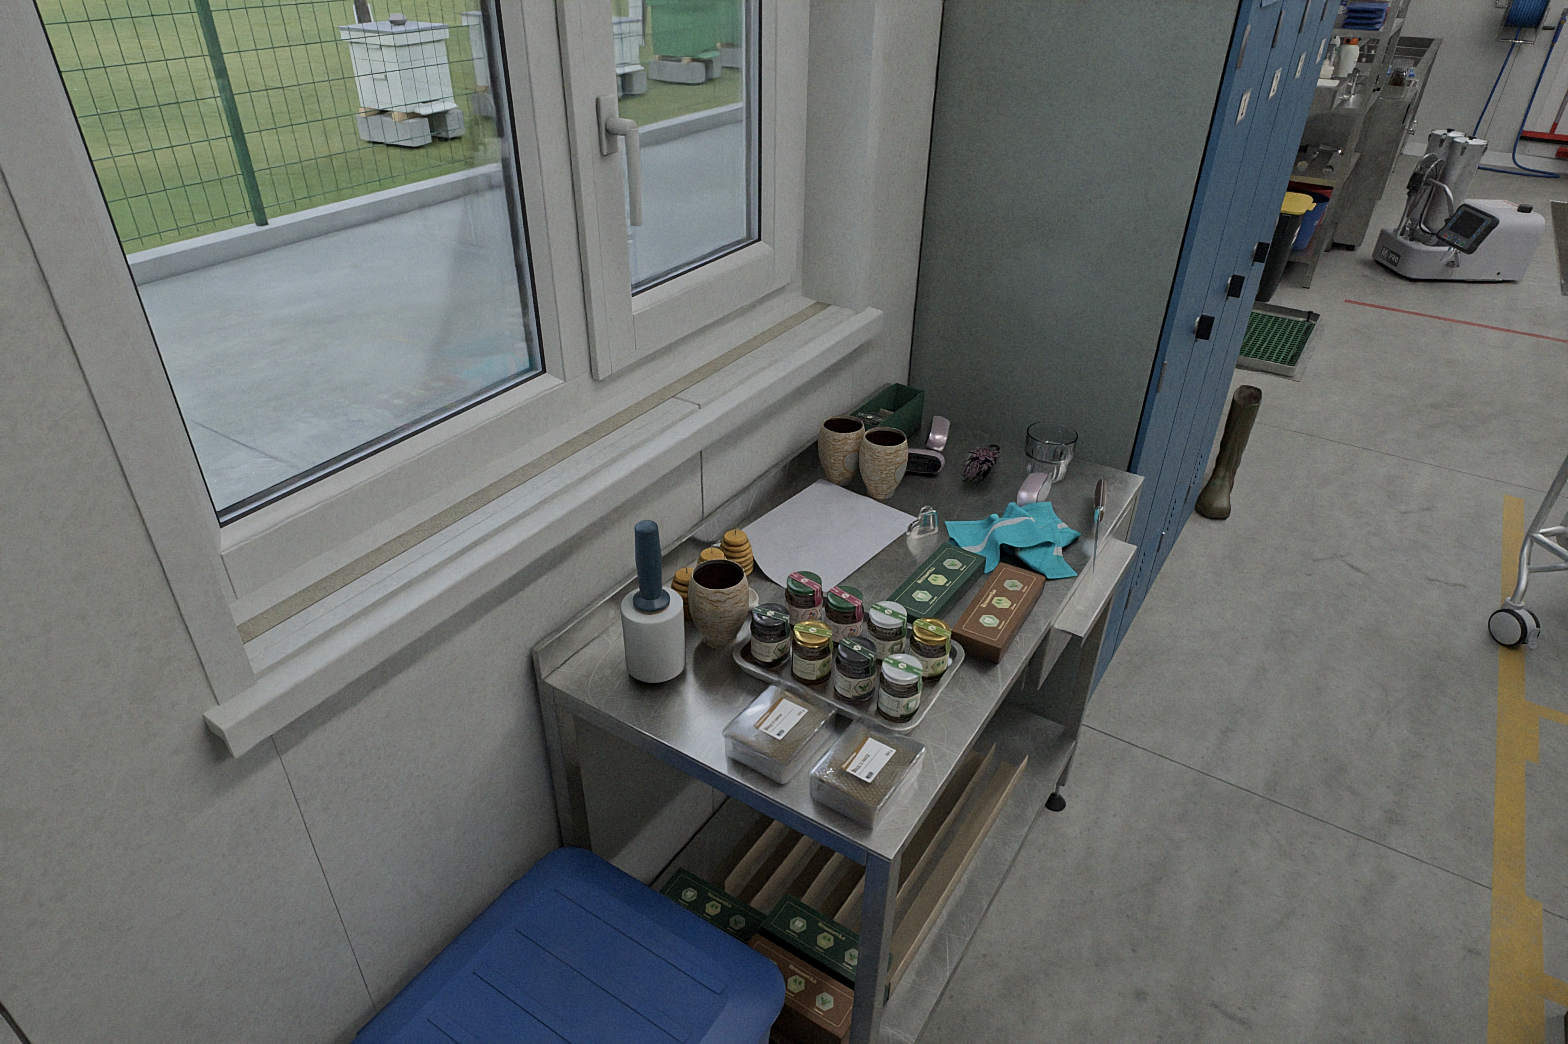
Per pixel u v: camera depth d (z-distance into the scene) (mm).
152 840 896
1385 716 2477
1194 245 1668
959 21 1692
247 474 3426
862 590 1461
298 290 5002
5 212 656
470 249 5610
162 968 948
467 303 4874
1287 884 2049
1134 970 1880
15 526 720
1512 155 7686
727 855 1827
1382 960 1903
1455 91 7759
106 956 892
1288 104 2113
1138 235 1692
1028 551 1519
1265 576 2987
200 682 888
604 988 1199
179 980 969
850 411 1855
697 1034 1154
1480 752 2376
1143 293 1732
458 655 1167
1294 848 2127
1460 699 2534
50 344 703
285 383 4060
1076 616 1540
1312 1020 1799
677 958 1234
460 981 1206
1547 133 7540
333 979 1156
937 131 1802
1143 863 2089
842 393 1837
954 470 1771
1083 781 2282
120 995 917
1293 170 5113
